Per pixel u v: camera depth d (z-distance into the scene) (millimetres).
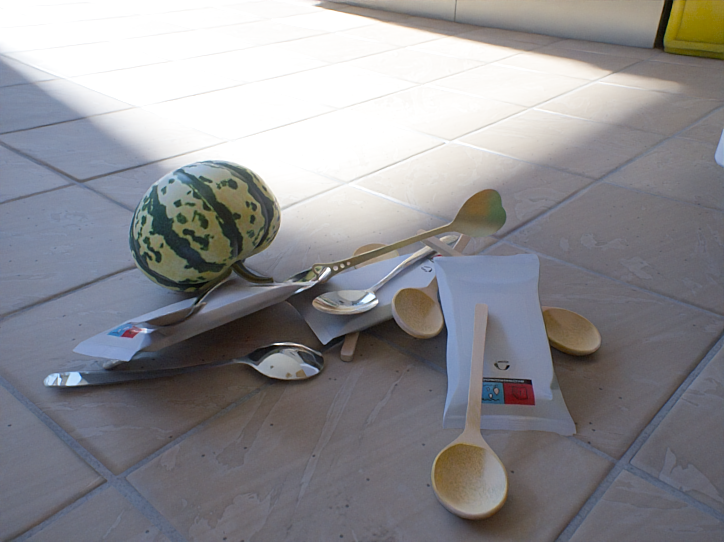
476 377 426
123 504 375
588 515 374
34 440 416
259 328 519
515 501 379
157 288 567
